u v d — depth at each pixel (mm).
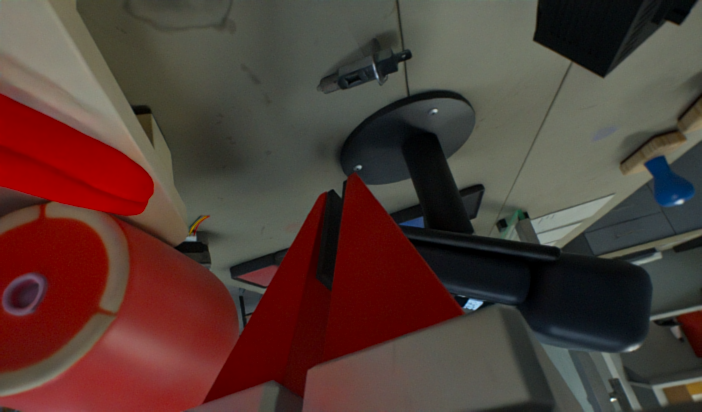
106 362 126
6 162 91
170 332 149
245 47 165
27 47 90
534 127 293
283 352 55
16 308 128
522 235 478
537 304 187
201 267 203
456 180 357
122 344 128
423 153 250
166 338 148
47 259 136
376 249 58
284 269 76
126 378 137
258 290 597
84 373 122
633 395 2439
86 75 101
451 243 201
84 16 138
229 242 377
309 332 61
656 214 2264
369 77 186
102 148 115
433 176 243
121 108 122
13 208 151
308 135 237
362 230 65
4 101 90
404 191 354
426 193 245
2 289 132
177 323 153
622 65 241
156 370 148
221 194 283
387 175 302
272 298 71
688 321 2340
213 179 261
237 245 390
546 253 184
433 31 180
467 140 289
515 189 418
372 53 167
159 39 153
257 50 168
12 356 120
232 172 258
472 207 435
